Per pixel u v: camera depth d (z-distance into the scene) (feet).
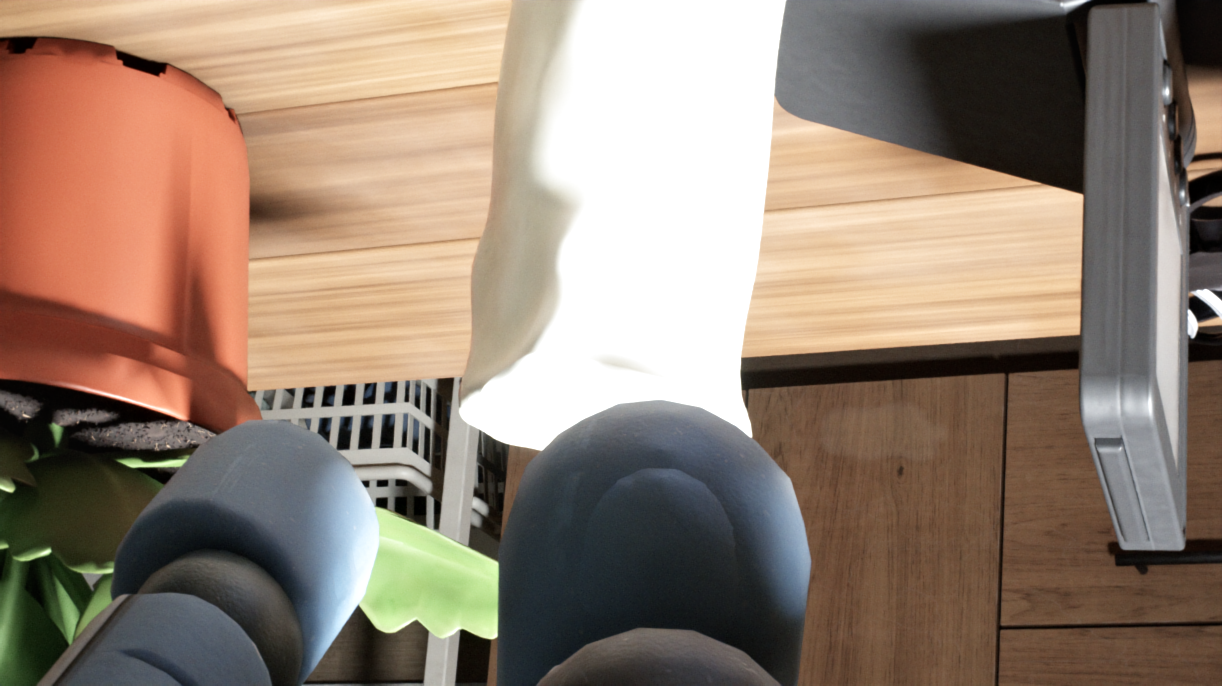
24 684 1.691
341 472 0.916
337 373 2.446
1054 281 2.061
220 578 0.850
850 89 1.703
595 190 1.234
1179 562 8.314
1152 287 1.394
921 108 1.685
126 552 0.883
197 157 1.823
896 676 8.756
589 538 0.609
